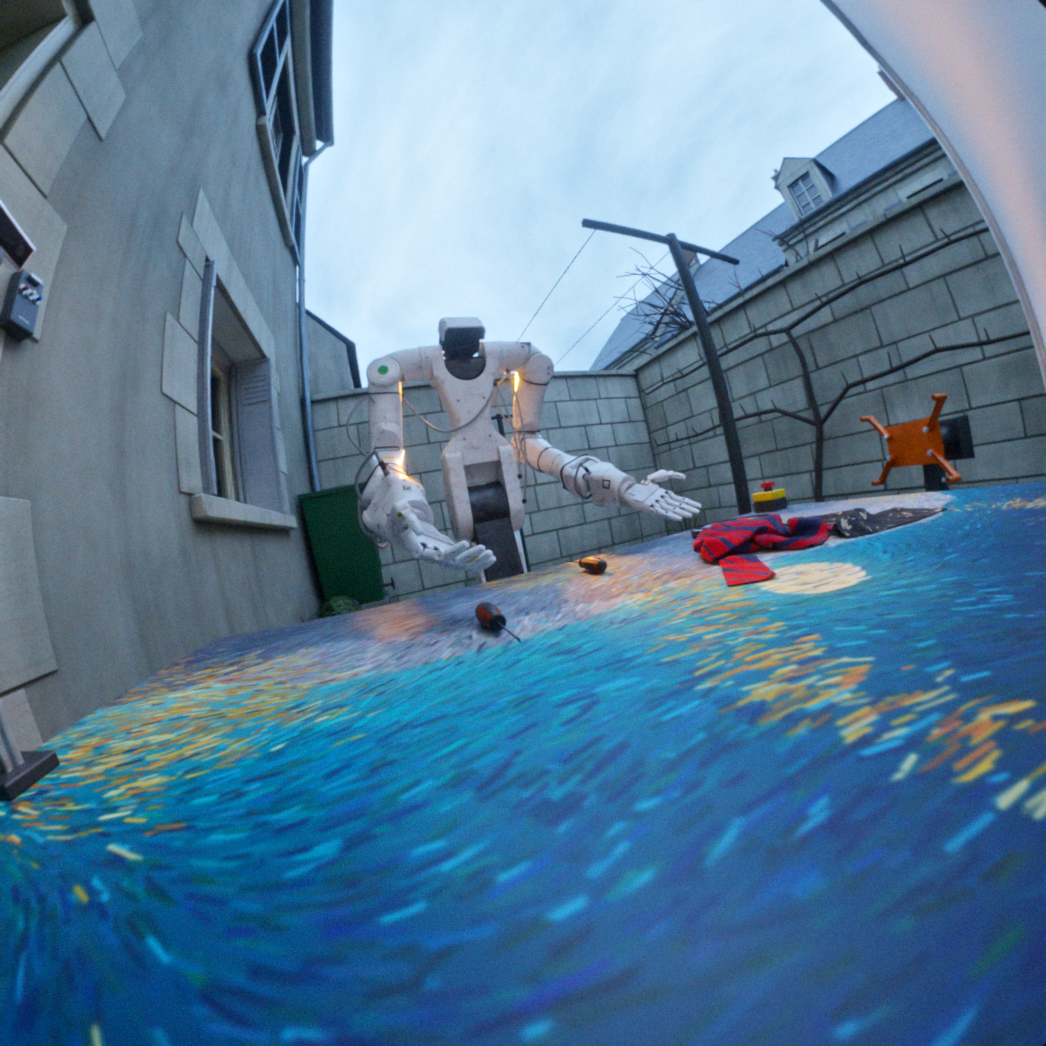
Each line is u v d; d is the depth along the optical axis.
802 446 2.566
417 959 0.066
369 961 0.064
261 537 1.662
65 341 0.413
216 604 1.059
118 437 0.626
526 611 0.459
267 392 2.052
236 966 0.052
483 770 0.162
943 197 0.941
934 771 0.072
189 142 0.716
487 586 0.690
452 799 0.143
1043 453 0.885
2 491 0.283
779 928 0.053
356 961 0.063
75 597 0.437
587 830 0.113
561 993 0.053
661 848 0.096
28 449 0.342
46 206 0.253
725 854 0.085
